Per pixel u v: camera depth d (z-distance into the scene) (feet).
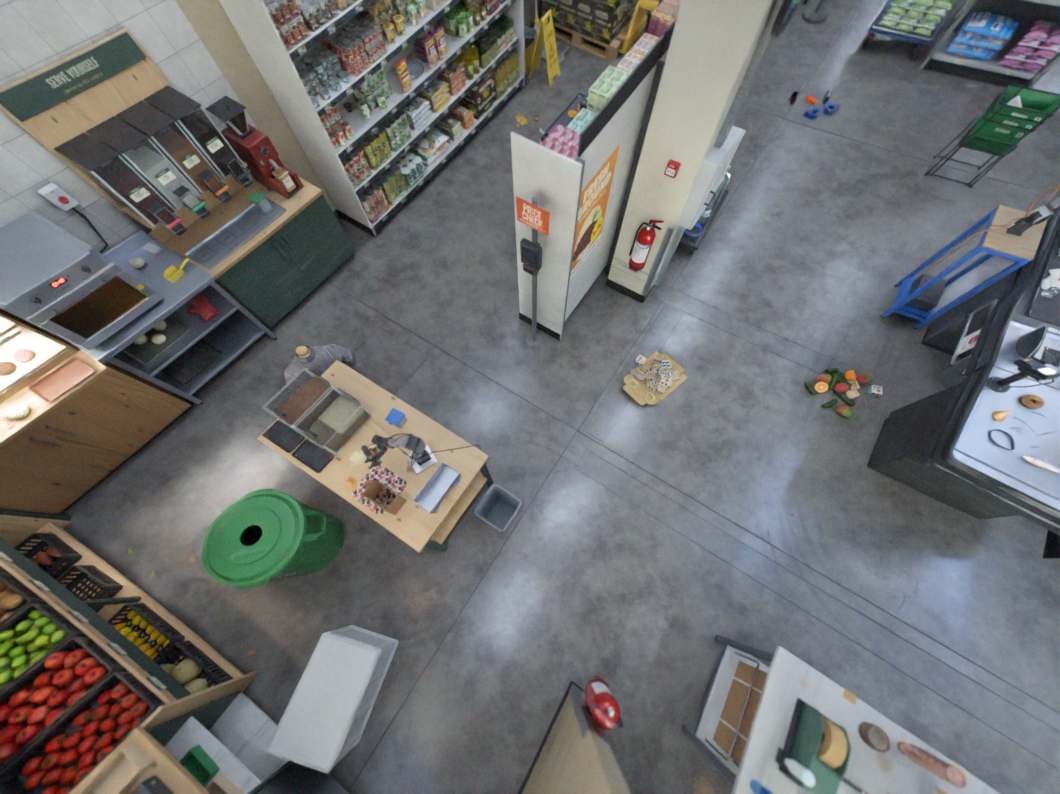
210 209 11.781
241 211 11.803
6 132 8.695
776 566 10.700
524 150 8.214
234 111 10.508
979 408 9.396
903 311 13.204
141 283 9.773
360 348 13.191
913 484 11.084
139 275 10.649
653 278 12.884
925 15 17.324
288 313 13.643
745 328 13.539
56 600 8.471
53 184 9.371
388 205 14.792
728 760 7.828
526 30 18.198
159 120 9.568
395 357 13.073
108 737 7.372
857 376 12.627
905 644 10.113
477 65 15.621
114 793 6.836
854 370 12.924
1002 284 11.545
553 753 7.979
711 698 9.010
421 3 12.829
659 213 10.920
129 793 6.840
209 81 10.623
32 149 9.016
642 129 9.993
